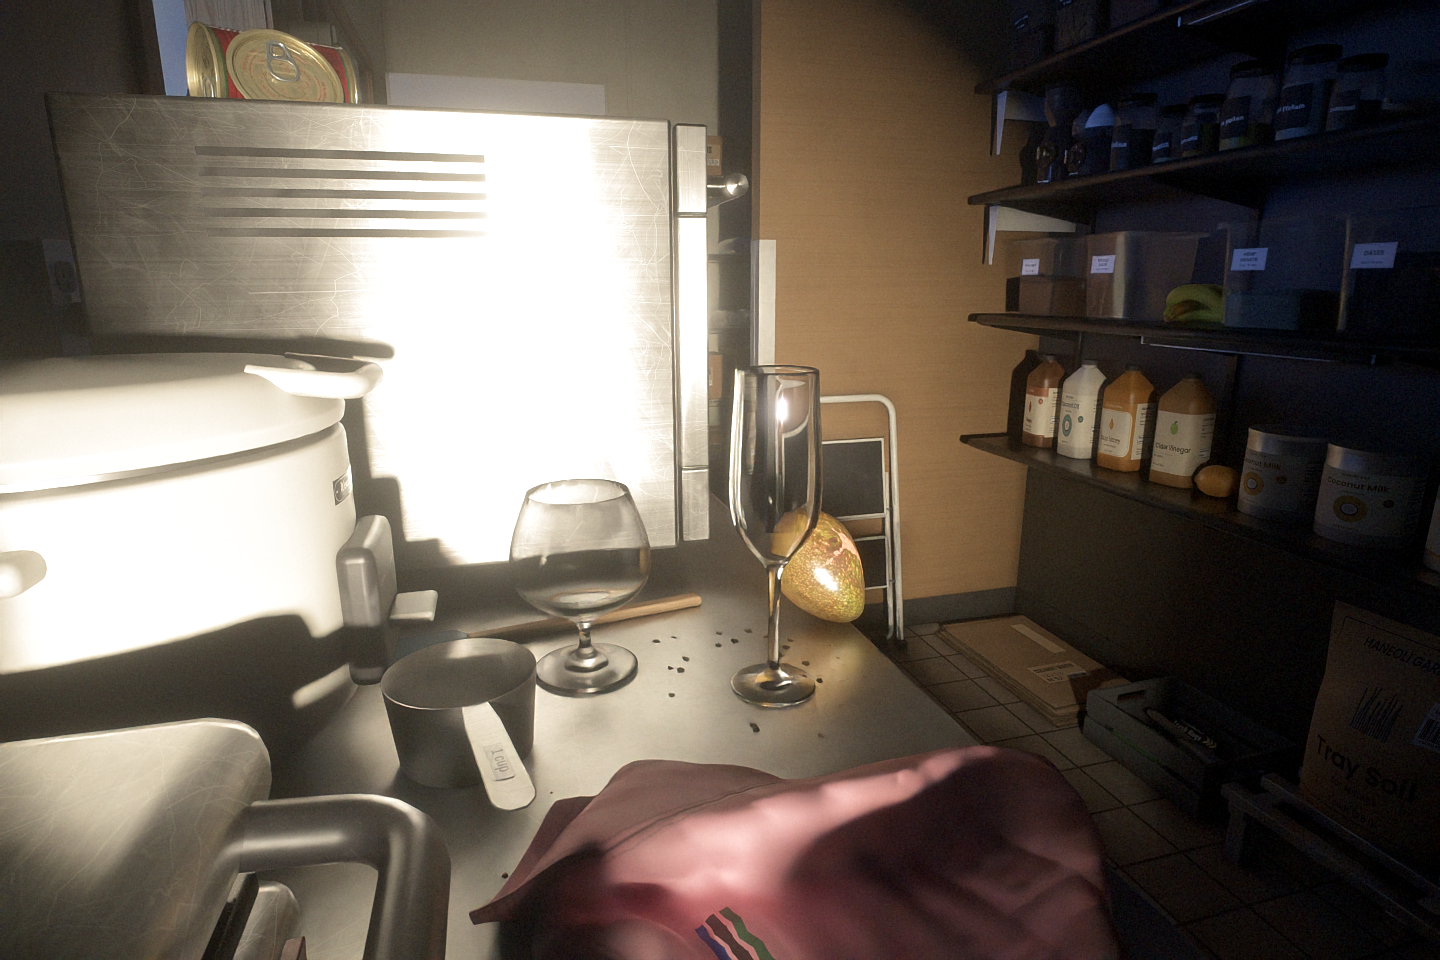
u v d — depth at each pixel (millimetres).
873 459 2513
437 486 654
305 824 253
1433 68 1477
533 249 631
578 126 619
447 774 423
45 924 182
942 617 2798
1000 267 2540
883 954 311
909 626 2763
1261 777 1644
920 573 2733
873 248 2407
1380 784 1401
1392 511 1394
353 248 596
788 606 670
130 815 221
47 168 807
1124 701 2079
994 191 2472
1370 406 1637
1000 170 2461
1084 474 1990
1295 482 1554
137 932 188
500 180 613
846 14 2221
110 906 191
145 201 553
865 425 2541
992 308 2567
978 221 2481
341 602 439
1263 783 1640
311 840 252
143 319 569
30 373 360
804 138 2271
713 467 4438
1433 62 1476
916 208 2414
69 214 542
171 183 554
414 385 631
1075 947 305
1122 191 2029
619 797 359
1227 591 2005
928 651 2573
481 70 3986
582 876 331
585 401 671
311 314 599
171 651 351
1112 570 2392
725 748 464
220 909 230
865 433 2548
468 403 645
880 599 2713
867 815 358
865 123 2309
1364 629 1495
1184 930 1445
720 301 4604
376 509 645
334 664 438
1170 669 2200
